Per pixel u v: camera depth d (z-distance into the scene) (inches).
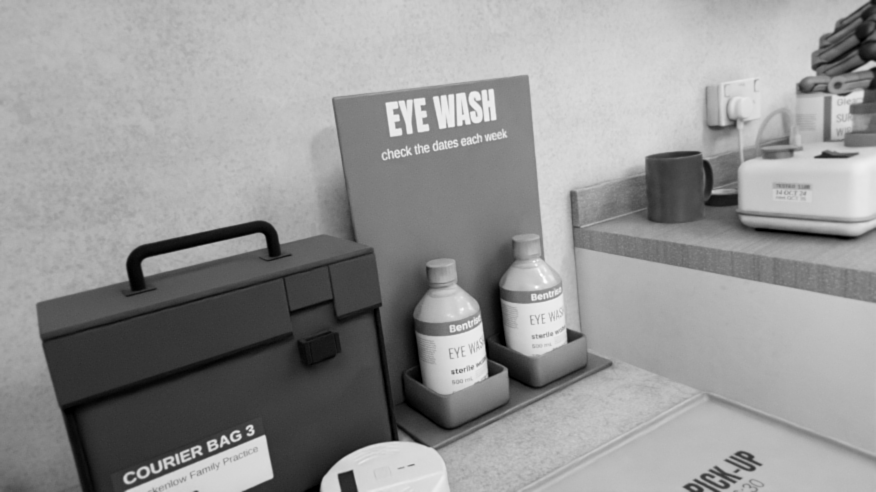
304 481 22.63
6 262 23.74
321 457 22.90
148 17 25.22
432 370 26.16
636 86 40.28
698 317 32.24
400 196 27.10
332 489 20.55
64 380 17.81
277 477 22.03
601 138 39.22
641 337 35.91
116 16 24.64
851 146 31.84
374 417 23.97
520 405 26.95
